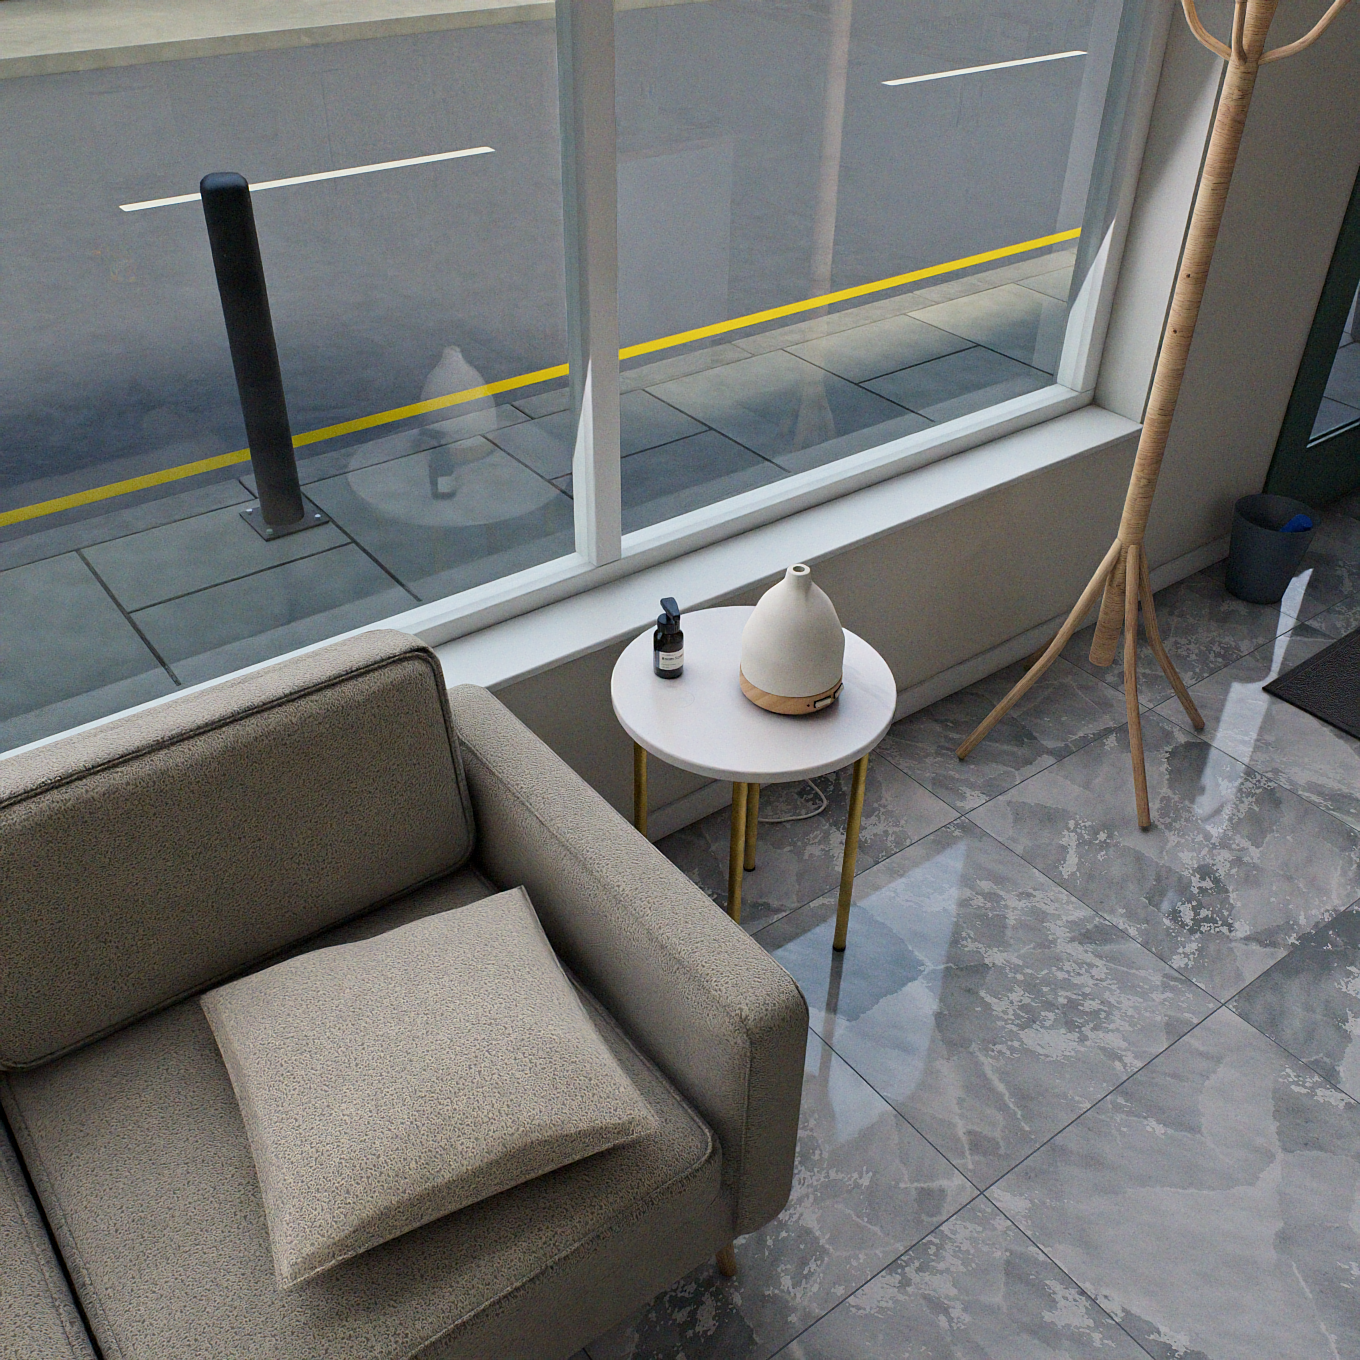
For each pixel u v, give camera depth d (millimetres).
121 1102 1547
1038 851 2563
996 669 3046
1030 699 2968
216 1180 1465
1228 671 3069
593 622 2251
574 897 1695
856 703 2003
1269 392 3236
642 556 2380
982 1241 1897
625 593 2328
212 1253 1399
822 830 2603
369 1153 1375
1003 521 2797
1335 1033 2213
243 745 1588
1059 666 3075
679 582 2361
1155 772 2765
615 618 2262
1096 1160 2008
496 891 1879
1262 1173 1994
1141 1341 1782
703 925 1572
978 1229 1912
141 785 1526
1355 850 2579
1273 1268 1870
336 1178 1362
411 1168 1375
